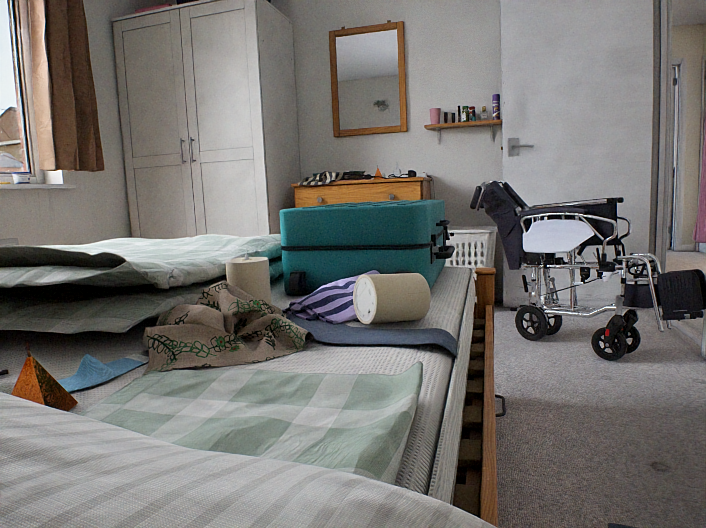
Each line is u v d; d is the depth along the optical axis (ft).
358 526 0.618
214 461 0.791
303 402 1.762
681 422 4.792
